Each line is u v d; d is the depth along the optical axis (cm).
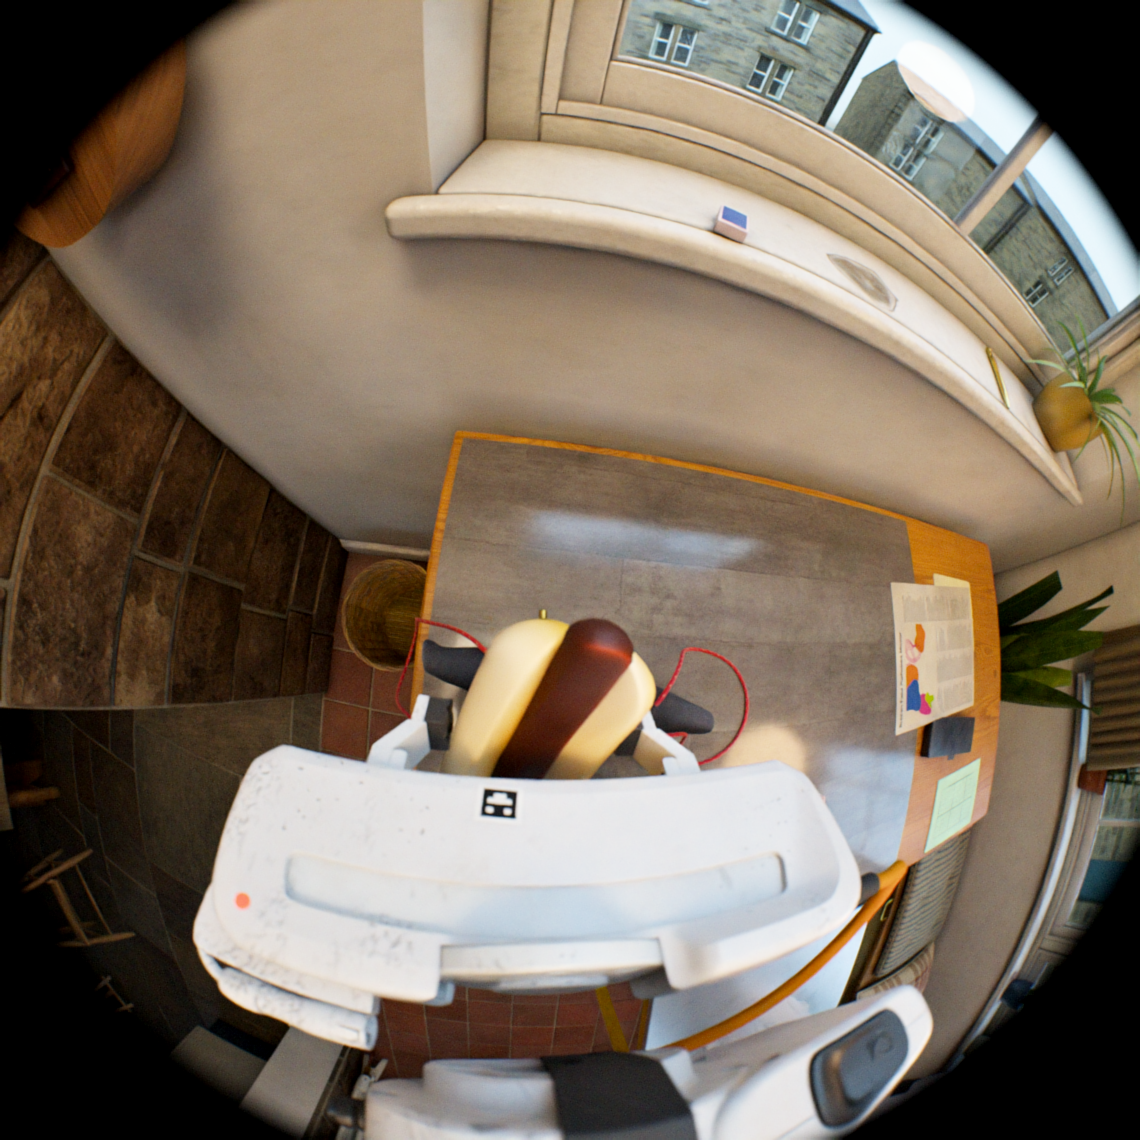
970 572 47.0
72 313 12.0
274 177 12.9
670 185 20.7
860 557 43.0
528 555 37.6
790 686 37.2
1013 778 52.1
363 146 12.9
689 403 38.3
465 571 36.5
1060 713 42.4
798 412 36.2
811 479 49.2
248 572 60.3
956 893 51.2
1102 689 27.4
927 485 43.3
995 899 34.8
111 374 21.3
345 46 5.6
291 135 10.3
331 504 74.9
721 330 27.9
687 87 15.3
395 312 28.0
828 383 30.8
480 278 25.0
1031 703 39.7
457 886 7.5
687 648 34.7
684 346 30.6
